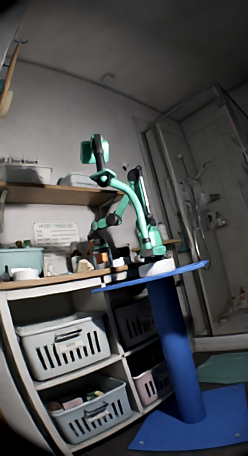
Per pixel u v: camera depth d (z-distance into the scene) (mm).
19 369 533
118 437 682
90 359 762
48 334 678
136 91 2170
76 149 1508
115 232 1544
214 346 1590
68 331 741
